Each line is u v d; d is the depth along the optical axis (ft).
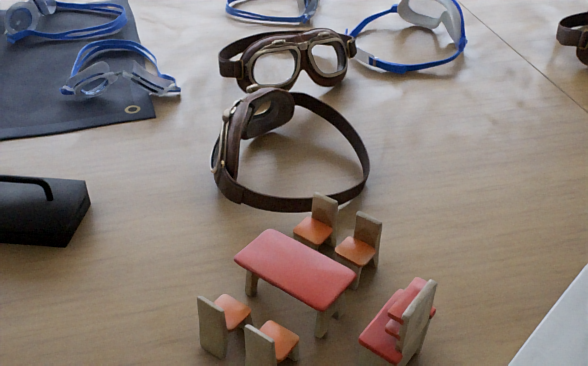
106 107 3.052
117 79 3.270
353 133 2.733
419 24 3.801
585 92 3.187
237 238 2.336
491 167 2.692
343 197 2.446
